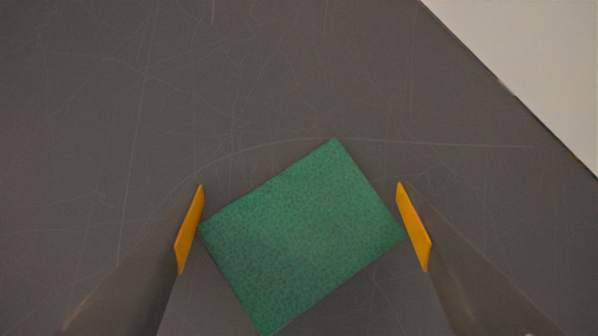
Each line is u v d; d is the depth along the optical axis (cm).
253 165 21.1
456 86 23.1
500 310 11.9
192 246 19.8
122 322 11.7
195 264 19.6
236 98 21.9
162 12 22.9
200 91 21.8
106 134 20.9
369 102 22.5
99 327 11.6
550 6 18.2
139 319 12.0
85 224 19.7
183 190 20.4
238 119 21.6
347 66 22.9
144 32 22.5
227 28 22.9
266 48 22.8
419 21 24.0
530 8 19.0
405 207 18.1
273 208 18.2
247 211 18.1
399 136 22.1
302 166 18.8
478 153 22.2
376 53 23.3
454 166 21.9
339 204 18.5
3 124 20.6
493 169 22.0
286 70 22.6
